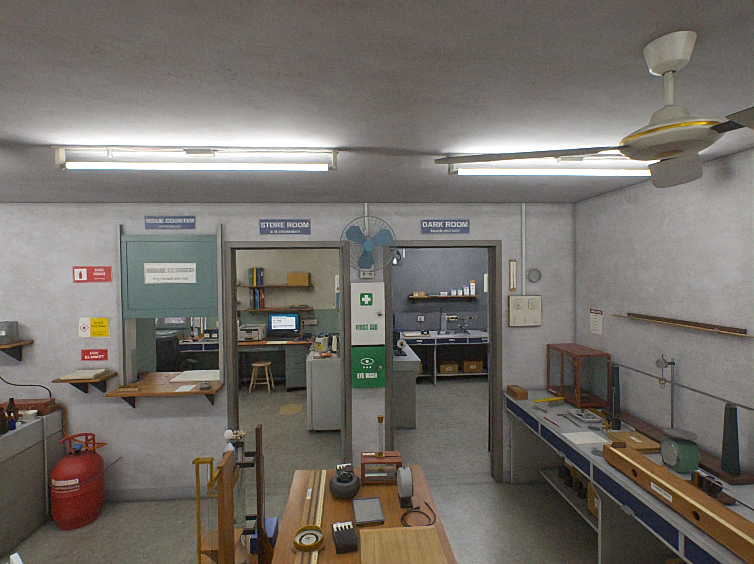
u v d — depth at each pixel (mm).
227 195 2784
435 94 1236
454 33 921
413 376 4394
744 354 1882
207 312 3047
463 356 6650
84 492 2732
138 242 3006
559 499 3014
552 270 3262
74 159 1880
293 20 866
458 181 2436
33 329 2984
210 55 1001
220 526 1348
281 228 3097
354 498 1725
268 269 6394
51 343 2995
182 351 5747
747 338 1867
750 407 1858
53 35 910
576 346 3073
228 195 2785
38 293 2981
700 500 1536
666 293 2337
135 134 1556
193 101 1266
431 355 6248
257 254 6377
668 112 946
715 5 833
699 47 991
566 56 1025
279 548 1417
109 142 1646
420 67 1072
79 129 1496
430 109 1350
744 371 1884
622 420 2509
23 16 842
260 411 5017
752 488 1766
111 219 3008
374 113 1378
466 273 6626
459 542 2549
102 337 3016
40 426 2772
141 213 3023
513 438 3228
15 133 1530
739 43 975
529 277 3218
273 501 3032
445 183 2487
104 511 2930
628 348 2659
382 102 1290
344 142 1681
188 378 3175
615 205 2769
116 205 3009
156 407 3059
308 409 4299
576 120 1465
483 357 6675
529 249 3245
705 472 1771
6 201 2909
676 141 904
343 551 1388
